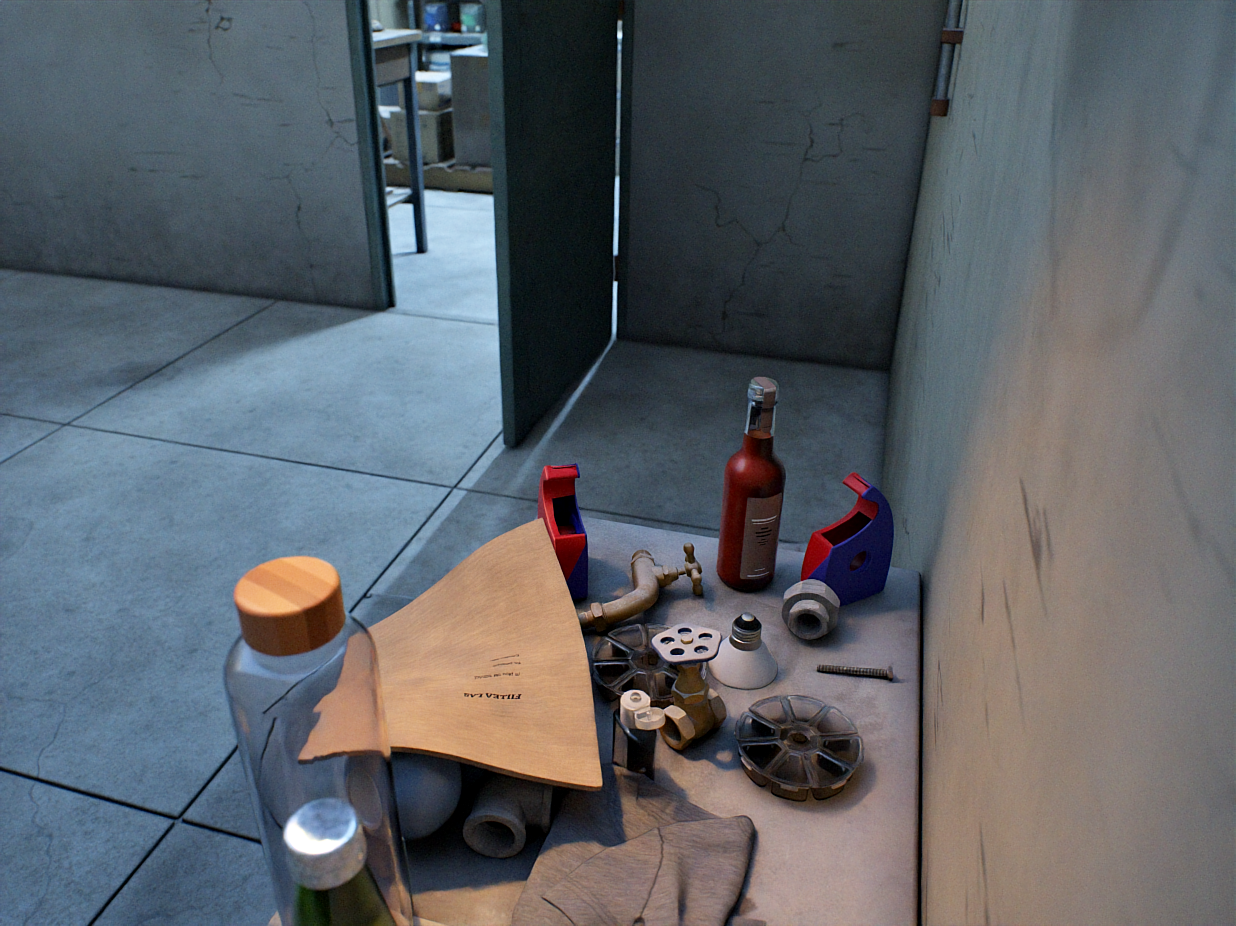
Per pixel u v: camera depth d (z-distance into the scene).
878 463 2.543
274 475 2.433
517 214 2.326
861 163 2.808
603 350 3.184
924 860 0.704
